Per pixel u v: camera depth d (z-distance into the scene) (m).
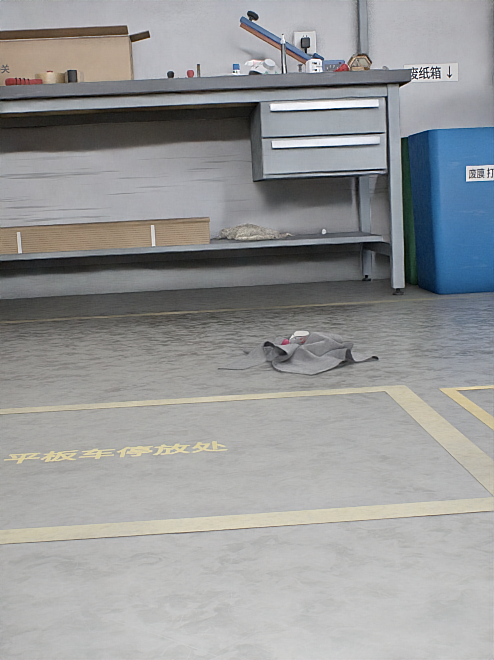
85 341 2.483
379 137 3.098
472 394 1.621
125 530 1.025
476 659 0.706
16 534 1.028
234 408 1.603
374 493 1.113
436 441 1.330
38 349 2.382
